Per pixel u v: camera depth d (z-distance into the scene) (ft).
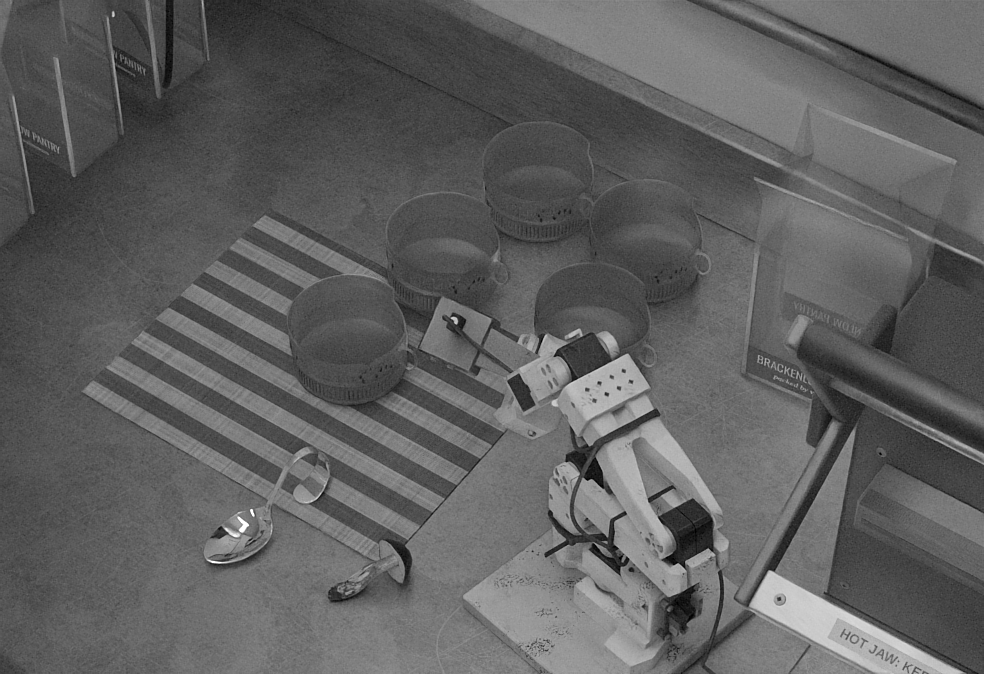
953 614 5.736
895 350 5.336
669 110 6.917
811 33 6.456
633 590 5.961
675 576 5.614
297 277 6.943
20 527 6.387
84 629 6.185
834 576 5.915
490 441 6.574
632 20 6.871
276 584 6.281
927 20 6.228
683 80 6.907
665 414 6.644
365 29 7.451
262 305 6.875
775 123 6.801
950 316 5.400
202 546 6.355
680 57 6.854
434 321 5.839
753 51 6.671
